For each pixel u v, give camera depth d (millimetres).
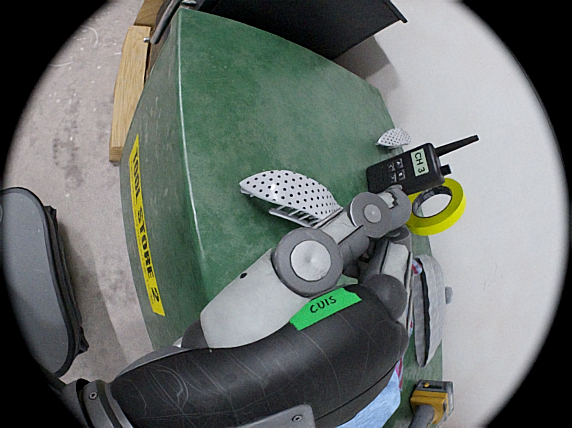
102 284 567
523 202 385
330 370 61
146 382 53
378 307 72
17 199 278
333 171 321
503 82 356
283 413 56
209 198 202
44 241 317
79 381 57
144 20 668
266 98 273
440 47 456
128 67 624
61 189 523
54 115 507
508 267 425
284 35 452
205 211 198
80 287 519
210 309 73
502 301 435
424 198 428
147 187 324
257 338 64
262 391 56
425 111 544
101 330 528
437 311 400
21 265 269
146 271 392
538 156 333
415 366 378
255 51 283
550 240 329
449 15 393
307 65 356
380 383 74
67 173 541
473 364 481
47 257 316
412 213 405
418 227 371
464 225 514
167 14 322
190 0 313
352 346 64
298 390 58
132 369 58
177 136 200
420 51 504
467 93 444
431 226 352
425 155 298
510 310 414
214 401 52
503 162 413
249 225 222
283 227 246
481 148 452
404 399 338
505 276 431
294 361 60
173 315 303
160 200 276
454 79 459
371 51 613
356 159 369
